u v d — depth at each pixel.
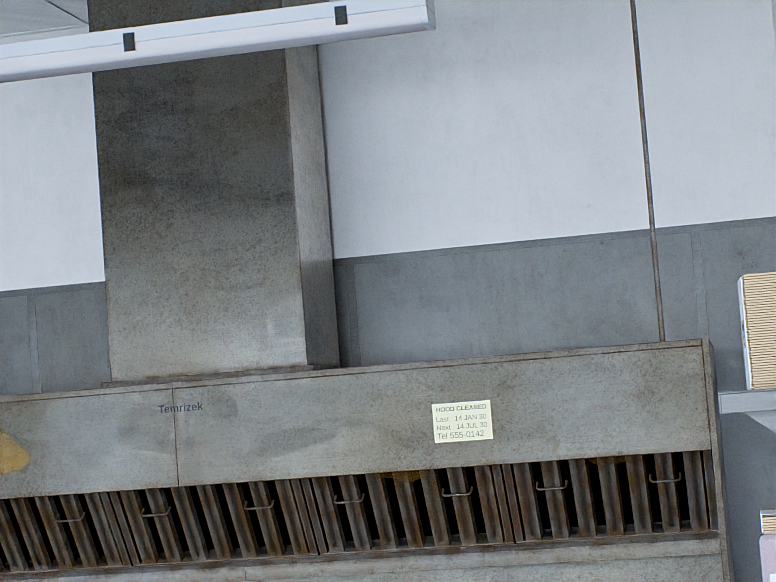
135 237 4.147
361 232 4.440
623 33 4.328
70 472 3.912
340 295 4.442
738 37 4.267
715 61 4.276
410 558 4.212
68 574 4.401
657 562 4.211
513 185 4.364
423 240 4.404
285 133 4.083
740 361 4.219
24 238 4.636
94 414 3.909
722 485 3.671
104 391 3.907
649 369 3.652
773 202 4.225
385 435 3.764
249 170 4.096
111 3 4.196
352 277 4.437
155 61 3.440
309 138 4.262
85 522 4.323
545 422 3.692
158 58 3.414
